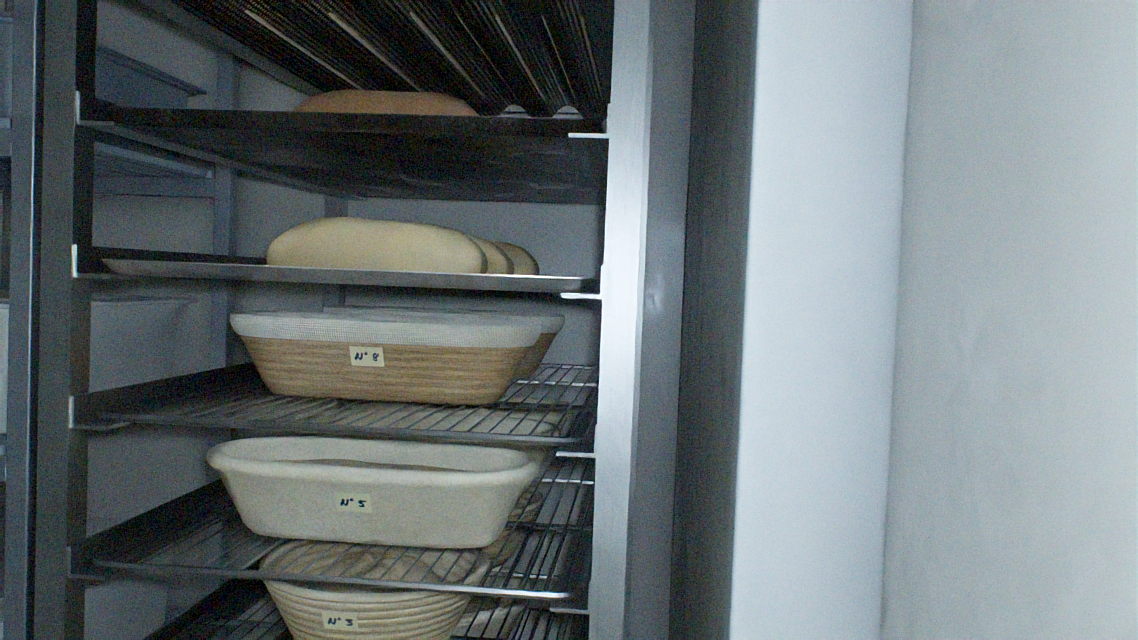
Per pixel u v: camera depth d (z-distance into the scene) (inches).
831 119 17.33
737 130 22.18
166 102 48.98
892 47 17.19
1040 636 10.32
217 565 53.69
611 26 30.50
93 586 44.51
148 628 50.17
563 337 52.89
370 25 35.98
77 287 27.30
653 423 52.60
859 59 17.25
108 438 55.52
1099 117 9.46
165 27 54.37
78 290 27.35
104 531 29.07
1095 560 9.15
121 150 44.26
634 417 49.13
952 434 13.55
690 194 49.10
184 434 55.09
